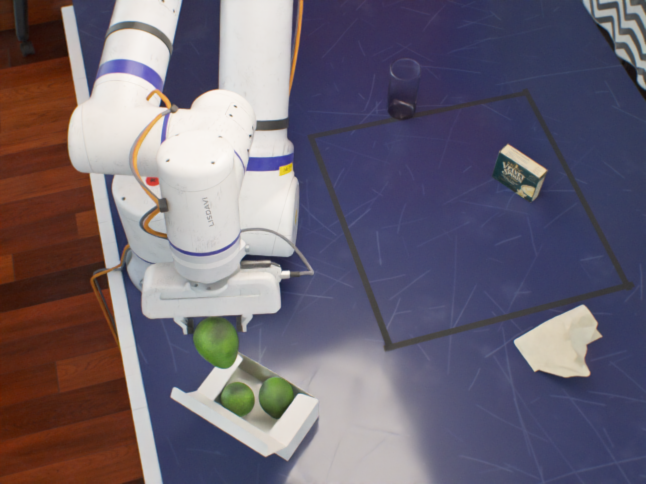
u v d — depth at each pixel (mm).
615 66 2199
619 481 1622
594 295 1837
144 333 1775
